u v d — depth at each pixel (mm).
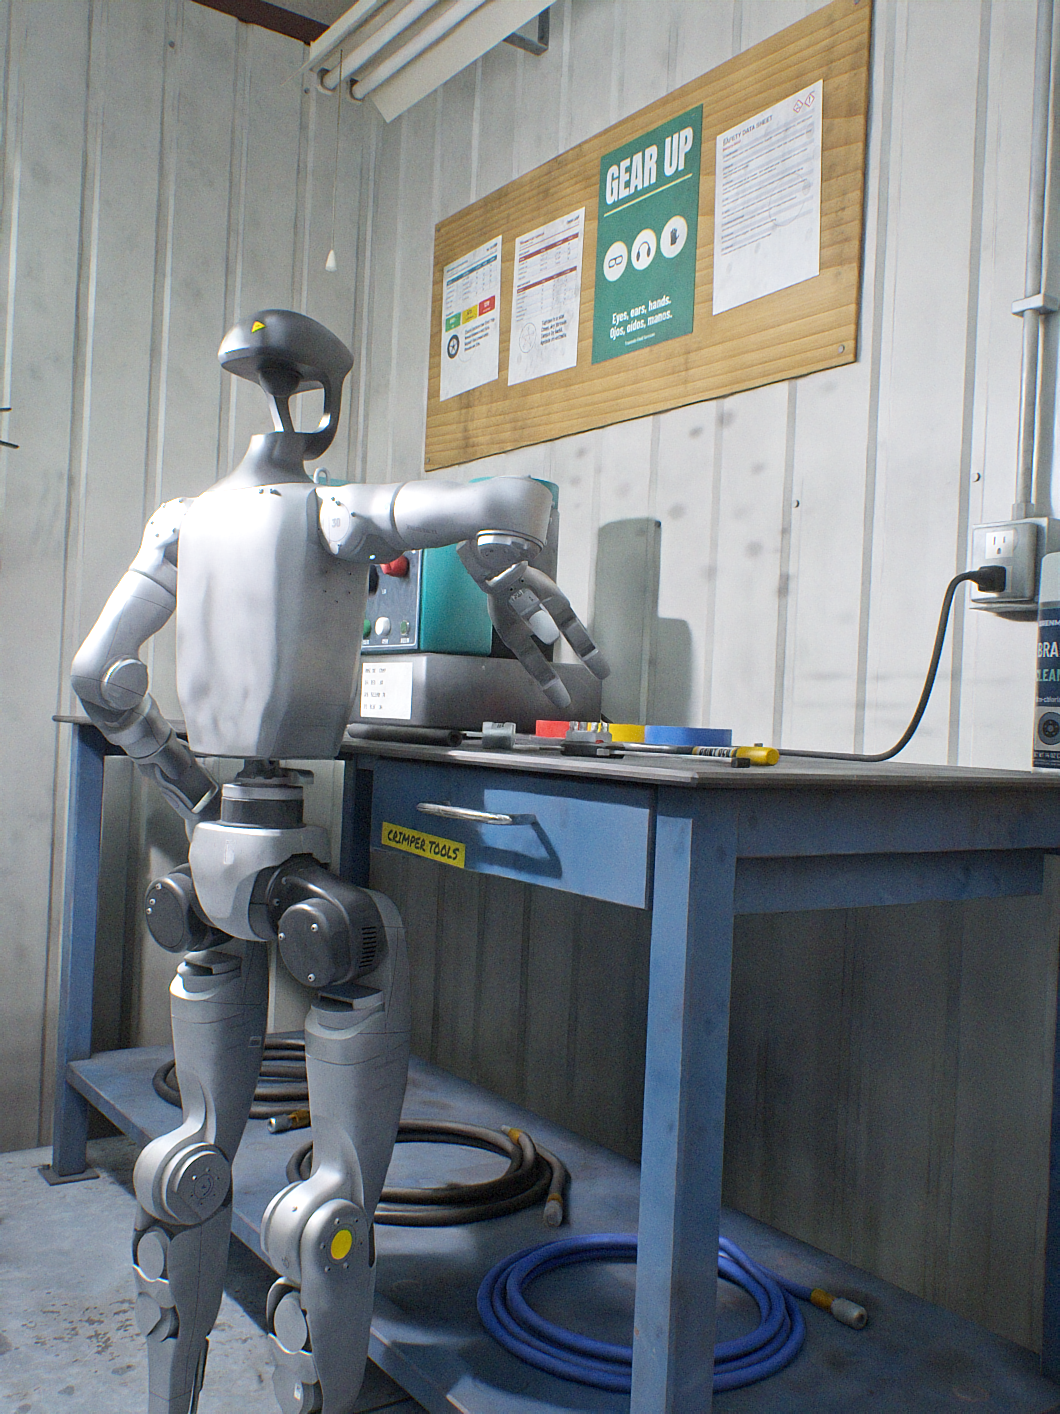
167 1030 2716
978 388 1621
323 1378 1301
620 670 2169
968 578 1468
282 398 1465
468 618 1857
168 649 2697
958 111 1651
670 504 2081
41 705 2554
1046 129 1523
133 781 2671
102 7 2597
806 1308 1517
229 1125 1492
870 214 1764
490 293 2524
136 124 2633
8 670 2517
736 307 1955
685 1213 1021
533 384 2391
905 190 1716
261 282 2795
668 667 2070
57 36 2540
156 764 1520
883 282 1751
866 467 1753
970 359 1627
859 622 1752
